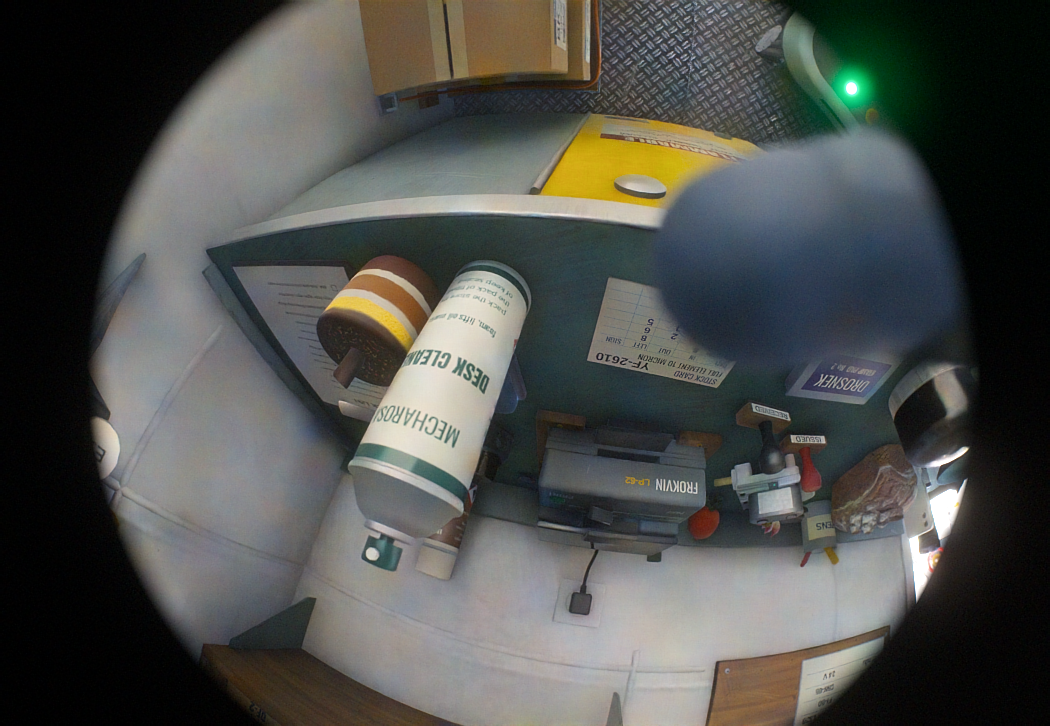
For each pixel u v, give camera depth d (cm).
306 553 51.5
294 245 24.4
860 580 39.3
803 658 32.0
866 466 29.3
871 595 35.9
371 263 23.4
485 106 80.8
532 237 20.6
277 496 45.1
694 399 29.8
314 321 32.6
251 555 37.2
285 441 47.5
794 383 22.8
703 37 49.7
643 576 50.4
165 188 18.0
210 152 22.3
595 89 60.6
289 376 45.8
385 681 37.3
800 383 22.5
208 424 31.3
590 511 32.8
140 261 15.5
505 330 20.3
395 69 33.5
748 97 59.0
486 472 38.7
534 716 34.5
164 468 23.3
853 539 44.1
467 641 43.6
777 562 47.6
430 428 14.5
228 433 35.0
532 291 24.3
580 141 42.8
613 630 44.4
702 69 57.6
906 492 21.7
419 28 28.1
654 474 32.7
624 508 33.8
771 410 27.1
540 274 22.9
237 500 36.0
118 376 16.8
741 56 50.1
